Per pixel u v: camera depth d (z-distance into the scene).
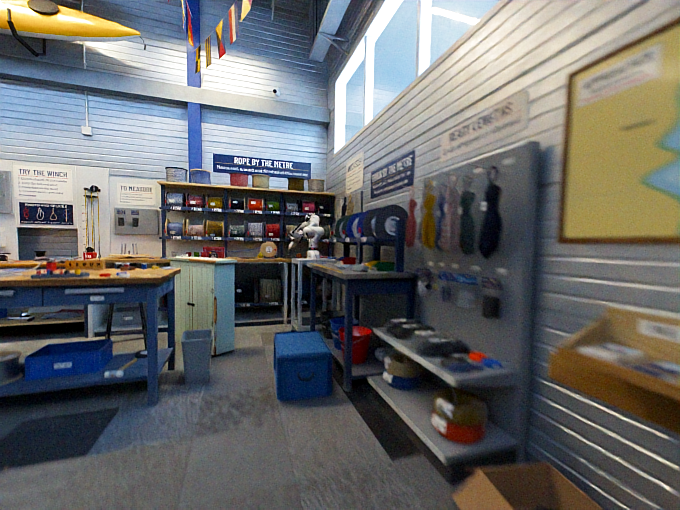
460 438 1.521
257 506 1.321
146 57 4.321
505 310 1.634
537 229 1.542
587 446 1.333
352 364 2.584
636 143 1.165
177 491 1.397
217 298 2.962
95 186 3.920
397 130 2.895
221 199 4.288
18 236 3.998
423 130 2.482
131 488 1.414
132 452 1.650
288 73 4.925
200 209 4.118
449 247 1.771
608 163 1.249
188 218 4.407
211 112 4.601
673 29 1.075
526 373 1.559
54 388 1.972
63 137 4.087
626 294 1.197
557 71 1.457
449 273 1.931
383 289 2.397
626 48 1.193
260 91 4.796
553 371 1.445
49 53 4.004
